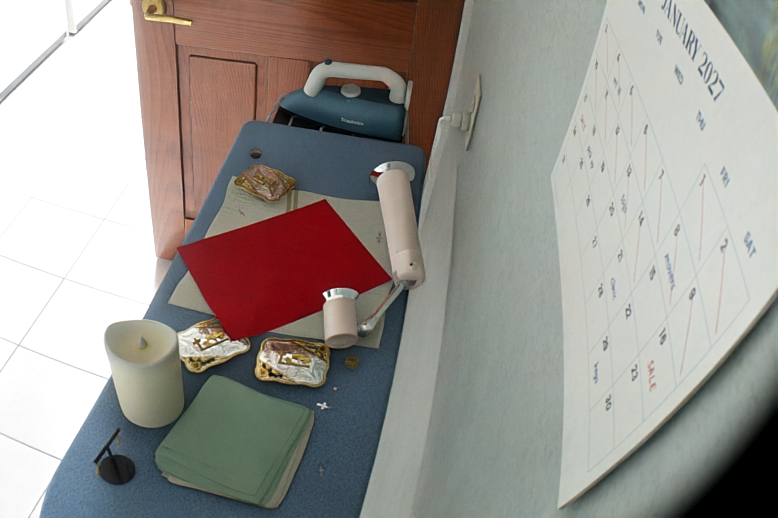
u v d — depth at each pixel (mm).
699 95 208
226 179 1147
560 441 251
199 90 1679
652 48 273
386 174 1044
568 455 218
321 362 769
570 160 388
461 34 1319
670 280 191
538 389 325
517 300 457
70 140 2639
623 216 266
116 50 3306
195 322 856
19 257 2036
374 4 1431
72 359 1661
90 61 3212
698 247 176
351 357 778
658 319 189
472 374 529
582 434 214
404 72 1493
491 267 601
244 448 647
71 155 2549
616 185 288
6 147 2590
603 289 263
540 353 350
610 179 300
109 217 2228
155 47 1656
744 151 159
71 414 1481
